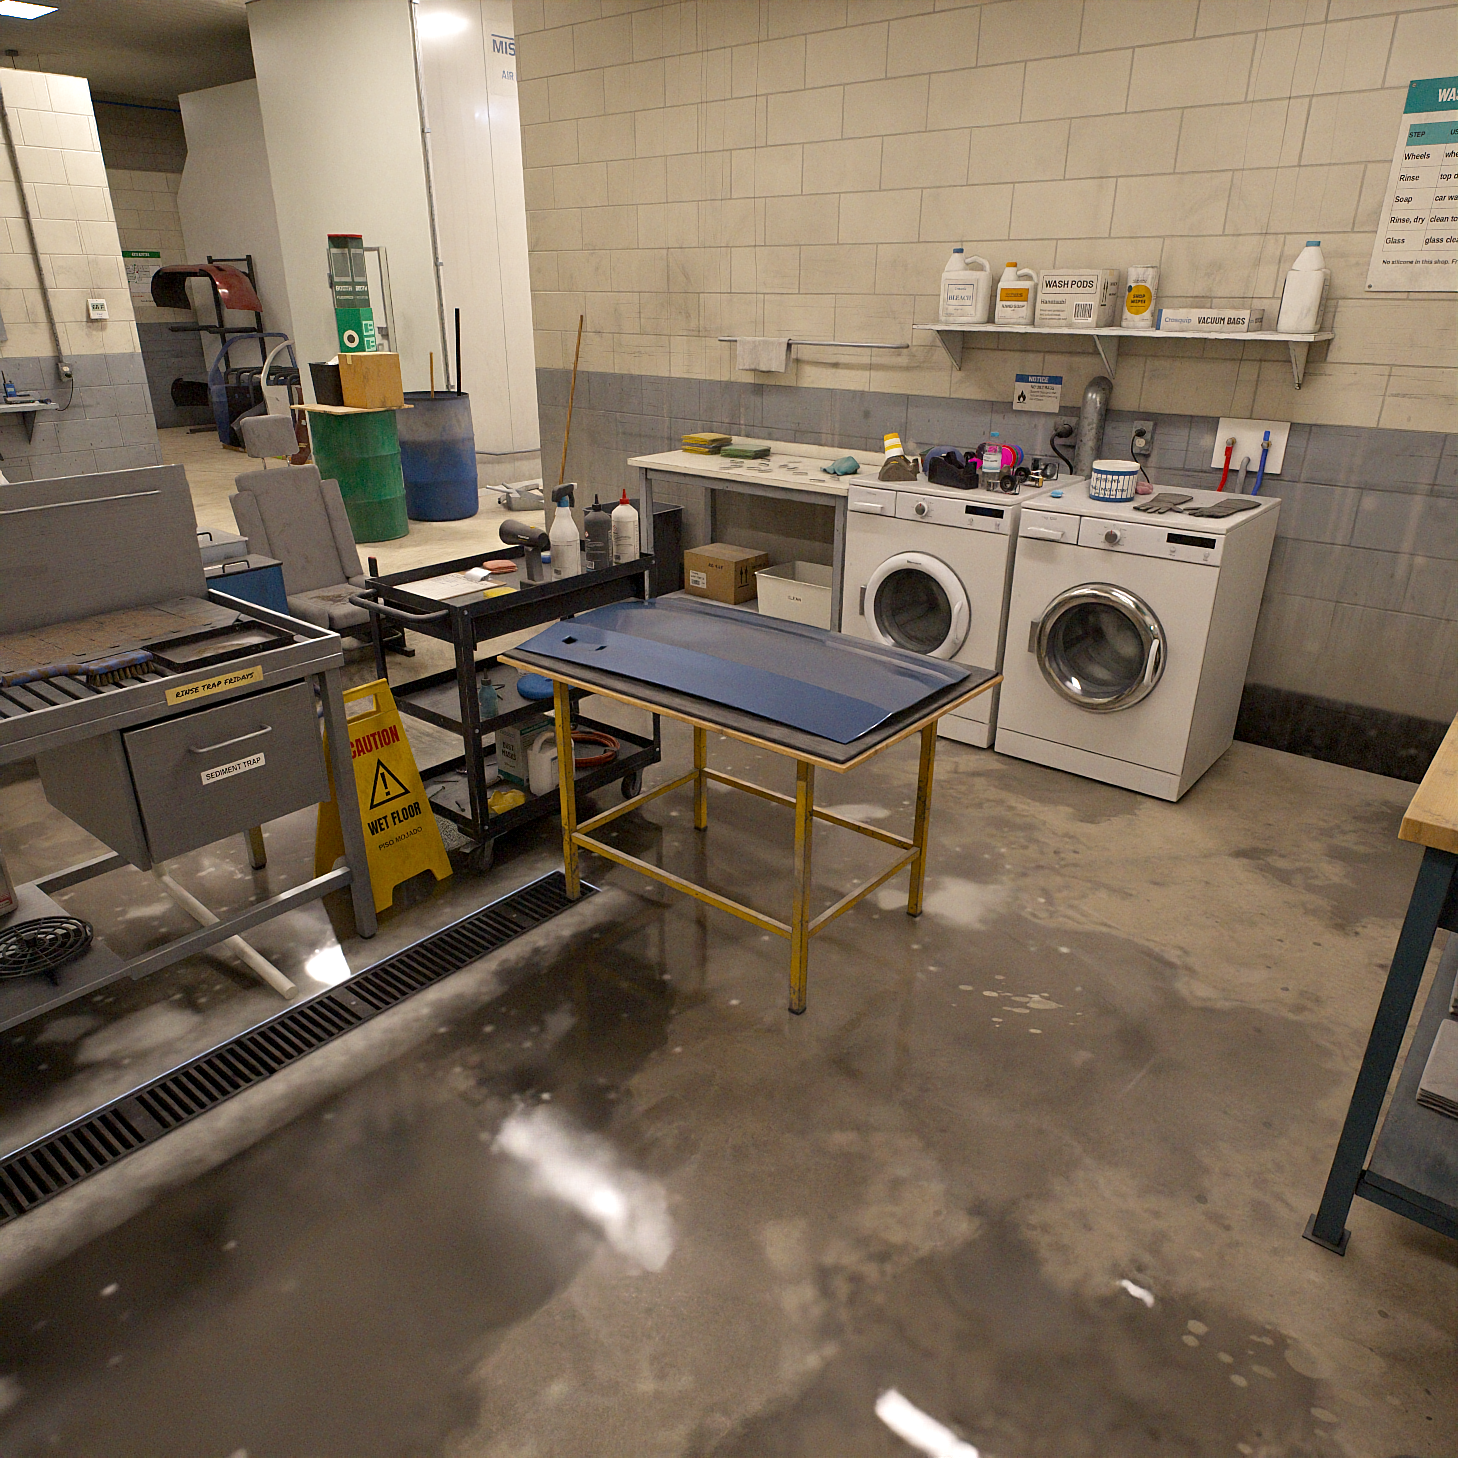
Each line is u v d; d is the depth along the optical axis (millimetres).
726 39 4721
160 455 7588
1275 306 3685
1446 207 3308
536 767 3339
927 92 4227
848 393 4863
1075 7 3803
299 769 2610
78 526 2669
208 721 2400
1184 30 3614
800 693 2462
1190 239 3791
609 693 2605
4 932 2461
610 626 2905
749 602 5297
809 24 4455
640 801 3224
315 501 5108
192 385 12915
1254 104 3550
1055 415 4287
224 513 8295
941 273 4413
